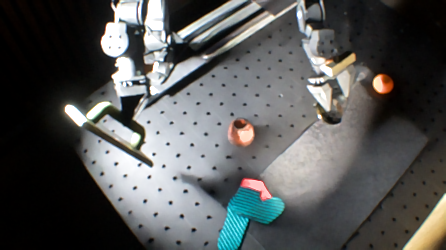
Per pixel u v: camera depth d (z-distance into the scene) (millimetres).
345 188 1017
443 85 1188
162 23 1078
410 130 1099
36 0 1595
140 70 872
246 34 1316
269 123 1140
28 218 1830
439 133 1093
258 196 1010
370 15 1369
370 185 1016
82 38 1952
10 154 2037
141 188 1049
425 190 1000
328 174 1041
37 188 1921
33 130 1920
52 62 1910
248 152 1094
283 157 1075
